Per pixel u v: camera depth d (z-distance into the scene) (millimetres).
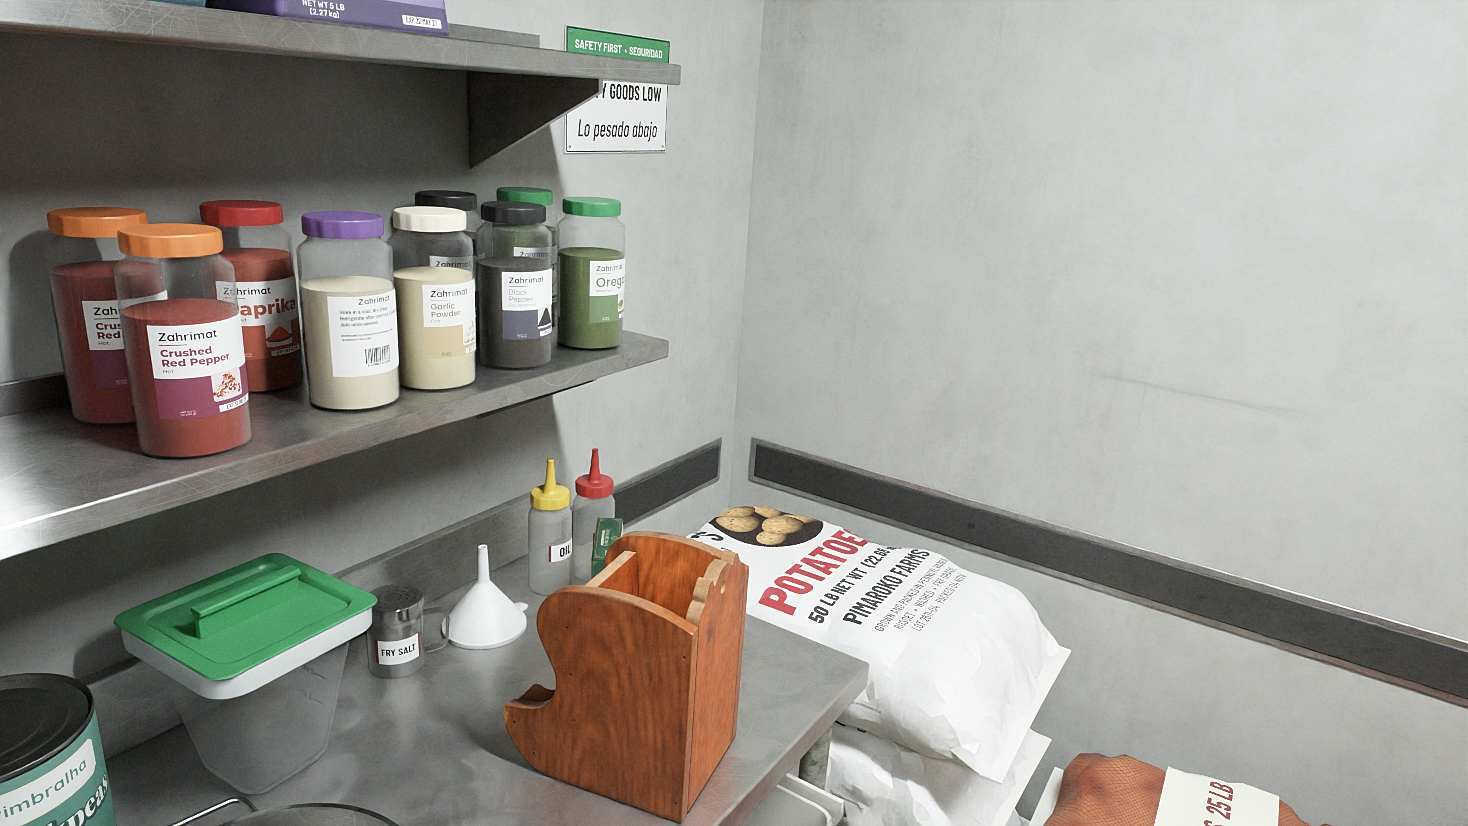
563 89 1117
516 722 1006
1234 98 1350
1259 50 1319
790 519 1773
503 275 1051
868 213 1710
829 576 1567
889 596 1516
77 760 778
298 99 1022
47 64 822
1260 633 1496
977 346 1654
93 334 809
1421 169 1250
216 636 911
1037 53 1484
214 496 1046
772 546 1659
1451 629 1355
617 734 956
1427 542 1347
